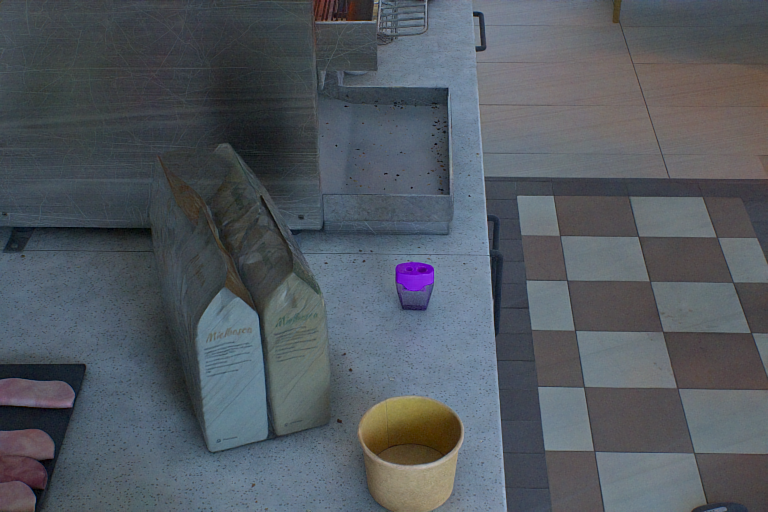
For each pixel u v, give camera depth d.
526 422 2.557
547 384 2.660
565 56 4.077
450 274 1.439
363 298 1.401
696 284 2.969
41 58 1.369
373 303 1.392
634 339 2.790
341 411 1.237
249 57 1.360
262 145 1.422
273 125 1.406
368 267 1.453
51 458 1.156
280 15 1.330
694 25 4.283
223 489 1.147
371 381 1.276
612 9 4.410
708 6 4.425
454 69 1.910
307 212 1.471
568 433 2.527
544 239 3.143
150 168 1.444
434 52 1.964
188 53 1.359
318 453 1.186
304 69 1.365
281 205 1.467
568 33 4.235
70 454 1.188
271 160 1.432
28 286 1.427
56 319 1.373
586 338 2.794
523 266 3.041
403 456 1.164
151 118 1.407
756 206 3.268
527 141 3.585
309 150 1.423
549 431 2.533
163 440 1.204
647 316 2.862
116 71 1.375
